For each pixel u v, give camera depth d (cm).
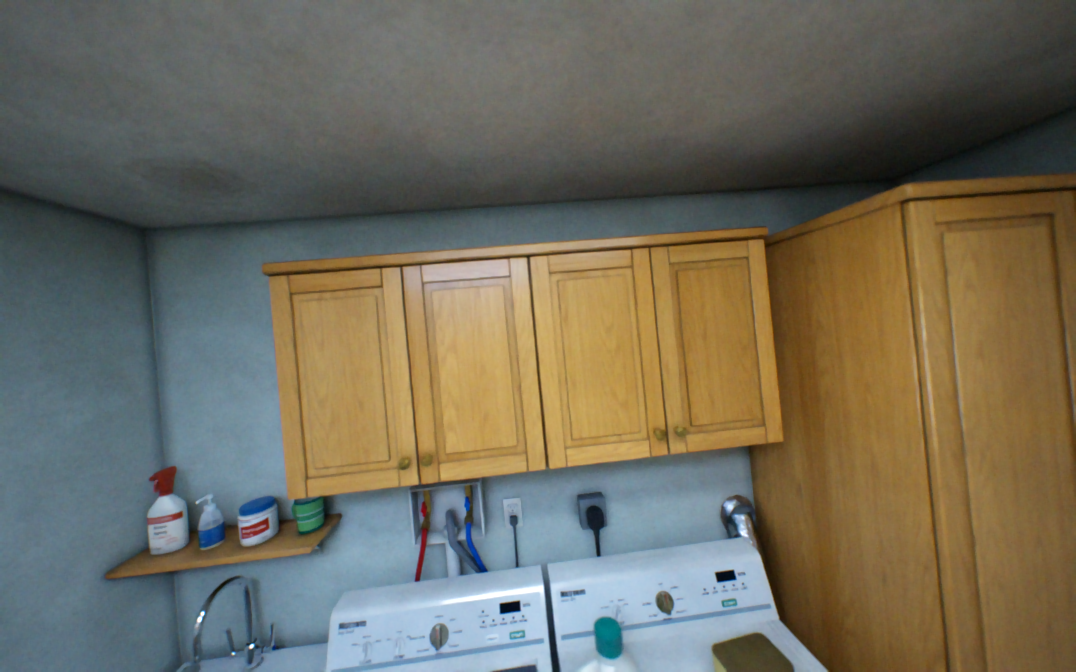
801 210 136.6
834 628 102.9
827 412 98.7
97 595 97.6
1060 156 97.5
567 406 96.8
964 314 75.1
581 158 97.5
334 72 59.2
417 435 93.2
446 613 104.7
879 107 85.3
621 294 97.7
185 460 120.1
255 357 122.2
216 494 120.6
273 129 72.7
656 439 97.6
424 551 112.8
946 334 75.4
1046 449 76.0
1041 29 64.1
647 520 130.7
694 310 99.0
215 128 70.7
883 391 83.3
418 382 93.4
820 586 106.5
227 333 121.7
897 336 79.2
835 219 90.3
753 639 90.7
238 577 110.2
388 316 93.1
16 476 84.1
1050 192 76.7
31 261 90.3
